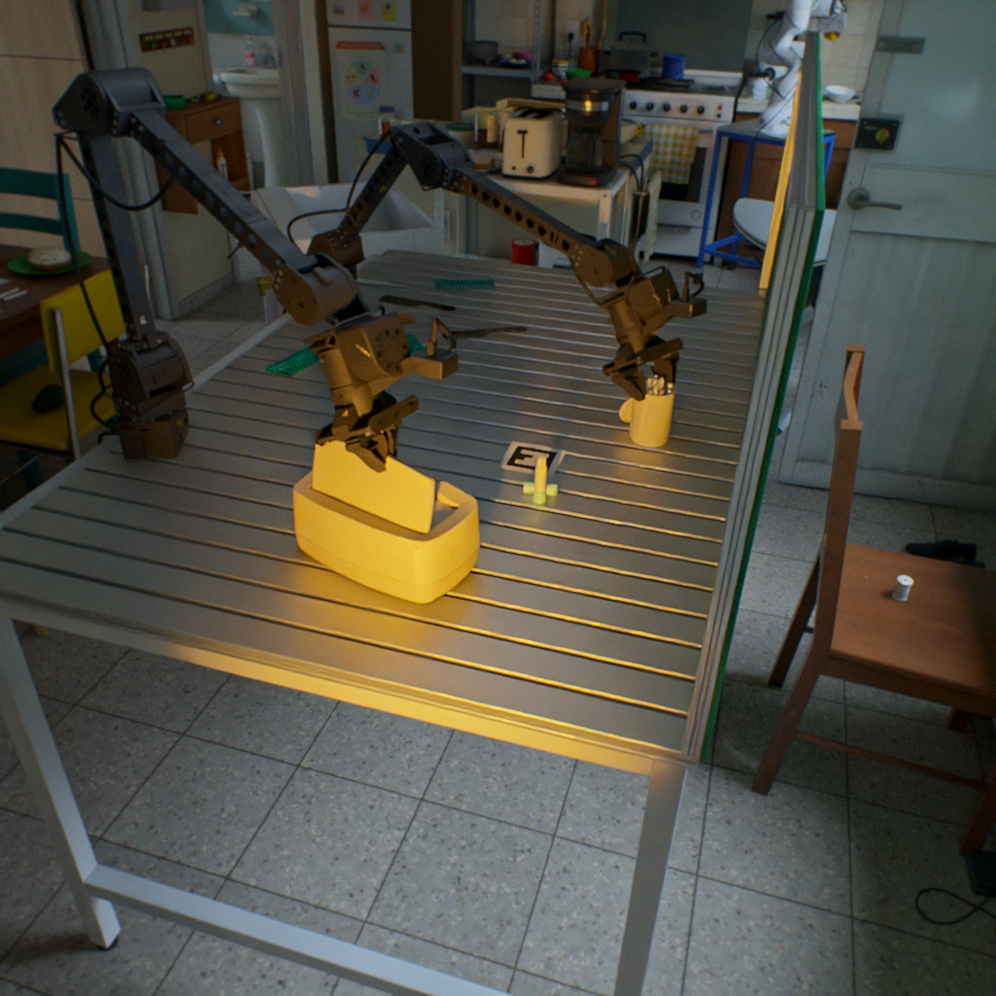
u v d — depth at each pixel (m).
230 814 1.909
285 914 1.718
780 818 1.932
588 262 1.457
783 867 1.830
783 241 0.651
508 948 1.671
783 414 3.260
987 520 2.952
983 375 2.775
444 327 1.028
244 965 1.632
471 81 5.585
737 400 1.677
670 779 0.984
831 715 2.192
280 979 1.612
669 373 1.503
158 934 1.679
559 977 1.627
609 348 1.883
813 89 1.145
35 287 2.463
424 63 3.965
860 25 4.842
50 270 2.564
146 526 1.283
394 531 1.110
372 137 3.481
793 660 2.357
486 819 1.913
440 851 1.844
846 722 2.174
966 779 1.783
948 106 2.414
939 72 2.378
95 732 2.093
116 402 1.394
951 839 1.897
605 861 1.833
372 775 2.005
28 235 4.178
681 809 1.946
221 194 1.086
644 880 1.086
